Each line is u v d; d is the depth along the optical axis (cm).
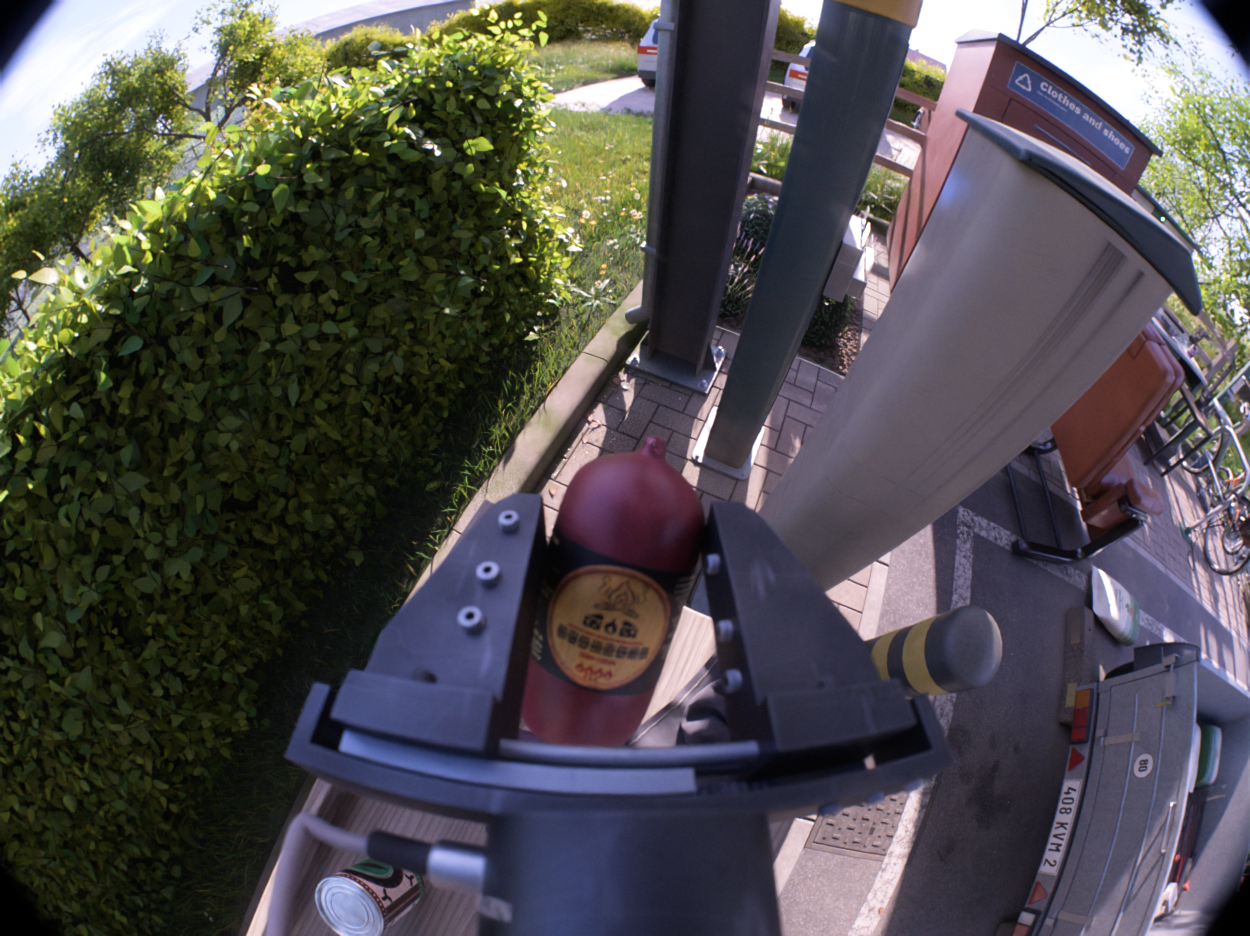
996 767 91.4
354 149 71.1
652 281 153.4
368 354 105.2
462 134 98.9
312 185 66.6
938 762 6.3
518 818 5.3
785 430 164.7
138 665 52.6
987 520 144.6
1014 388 30.0
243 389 70.9
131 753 42.8
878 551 62.6
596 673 12.4
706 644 43.1
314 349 85.9
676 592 13.1
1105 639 109.7
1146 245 12.3
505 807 5.9
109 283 35.6
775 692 8.2
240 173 47.3
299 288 80.6
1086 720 68.6
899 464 46.2
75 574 34.5
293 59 396.6
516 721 9.2
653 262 145.8
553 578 13.2
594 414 165.7
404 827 30.6
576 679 12.5
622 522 12.3
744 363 112.5
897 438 43.4
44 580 27.1
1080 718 71.6
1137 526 90.8
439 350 130.5
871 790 6.1
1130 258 14.2
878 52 38.6
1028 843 70.2
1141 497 80.6
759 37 67.6
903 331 38.9
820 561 73.8
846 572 72.7
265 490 89.4
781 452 159.2
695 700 38.4
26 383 21.6
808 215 71.3
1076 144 83.8
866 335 201.2
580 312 185.0
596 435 160.6
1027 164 15.9
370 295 98.9
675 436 161.4
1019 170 17.5
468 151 89.0
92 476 37.4
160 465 58.5
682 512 12.9
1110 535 106.5
